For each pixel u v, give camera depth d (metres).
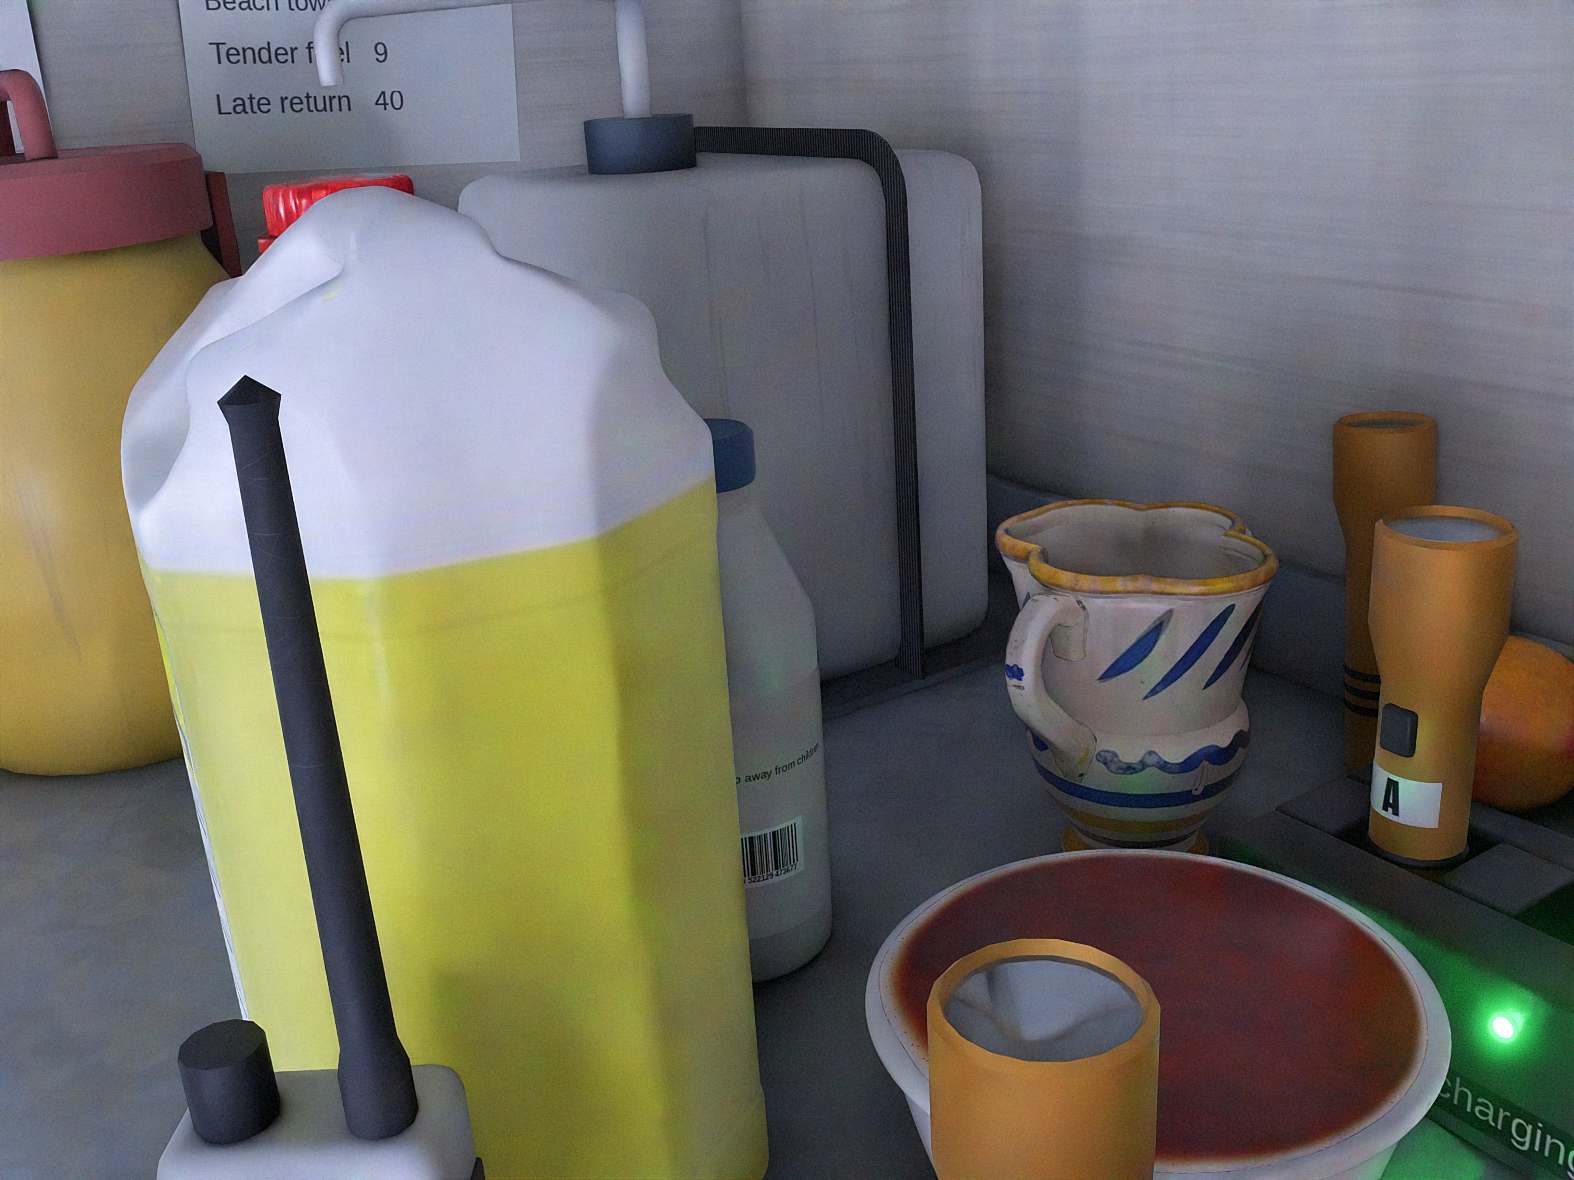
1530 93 0.616
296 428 0.307
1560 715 0.603
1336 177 0.703
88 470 0.705
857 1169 0.460
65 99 0.855
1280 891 0.462
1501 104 0.628
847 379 0.739
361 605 0.319
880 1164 0.462
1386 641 0.470
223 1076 0.289
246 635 0.330
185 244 0.748
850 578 0.772
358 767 0.334
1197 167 0.770
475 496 0.320
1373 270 0.699
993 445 0.959
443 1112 0.303
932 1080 0.275
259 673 0.333
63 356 0.686
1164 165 0.788
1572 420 0.635
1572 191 0.611
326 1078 0.312
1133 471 0.861
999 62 0.872
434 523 0.318
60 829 0.701
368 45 0.940
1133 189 0.810
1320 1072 0.381
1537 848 0.491
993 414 0.952
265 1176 0.290
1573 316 0.624
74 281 0.691
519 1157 0.373
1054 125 0.848
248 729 0.340
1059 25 0.826
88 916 0.626
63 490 0.703
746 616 0.510
